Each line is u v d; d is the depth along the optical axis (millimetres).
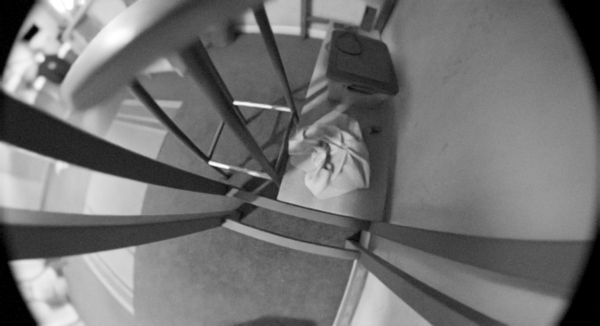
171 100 778
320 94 518
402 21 473
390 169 506
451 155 238
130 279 441
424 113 351
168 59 665
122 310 354
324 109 499
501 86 114
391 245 369
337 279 517
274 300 487
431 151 307
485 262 78
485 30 114
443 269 175
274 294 496
